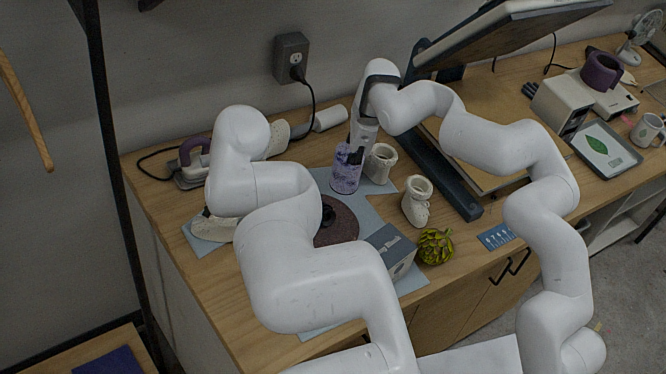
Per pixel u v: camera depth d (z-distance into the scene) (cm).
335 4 140.0
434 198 155.2
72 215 136.0
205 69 130.2
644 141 197.5
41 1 92.9
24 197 121.2
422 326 166.1
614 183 183.4
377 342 57.8
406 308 133.0
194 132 142.9
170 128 136.8
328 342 120.2
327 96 164.3
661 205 279.2
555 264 95.1
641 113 214.3
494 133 95.8
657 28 246.1
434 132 149.8
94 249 150.3
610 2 135.5
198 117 140.0
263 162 75.8
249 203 73.8
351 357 55.5
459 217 153.8
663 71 241.0
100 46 82.7
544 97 168.0
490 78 172.5
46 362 160.0
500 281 168.4
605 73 198.5
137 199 129.3
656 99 217.8
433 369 125.8
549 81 166.5
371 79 107.8
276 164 75.9
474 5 174.4
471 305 184.3
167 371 185.5
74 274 151.9
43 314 154.4
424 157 158.4
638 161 194.0
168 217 126.4
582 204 172.5
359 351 56.4
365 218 143.2
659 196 268.8
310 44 145.1
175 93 129.8
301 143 152.2
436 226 149.3
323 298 54.9
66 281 151.7
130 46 112.2
